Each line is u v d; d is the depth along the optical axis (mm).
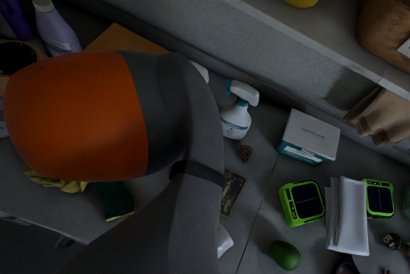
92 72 230
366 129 856
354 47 507
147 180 778
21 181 679
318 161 924
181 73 258
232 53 912
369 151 1103
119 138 233
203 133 252
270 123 994
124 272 181
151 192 769
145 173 278
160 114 251
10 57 641
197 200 229
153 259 191
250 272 776
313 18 499
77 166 227
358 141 1092
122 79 239
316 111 1011
